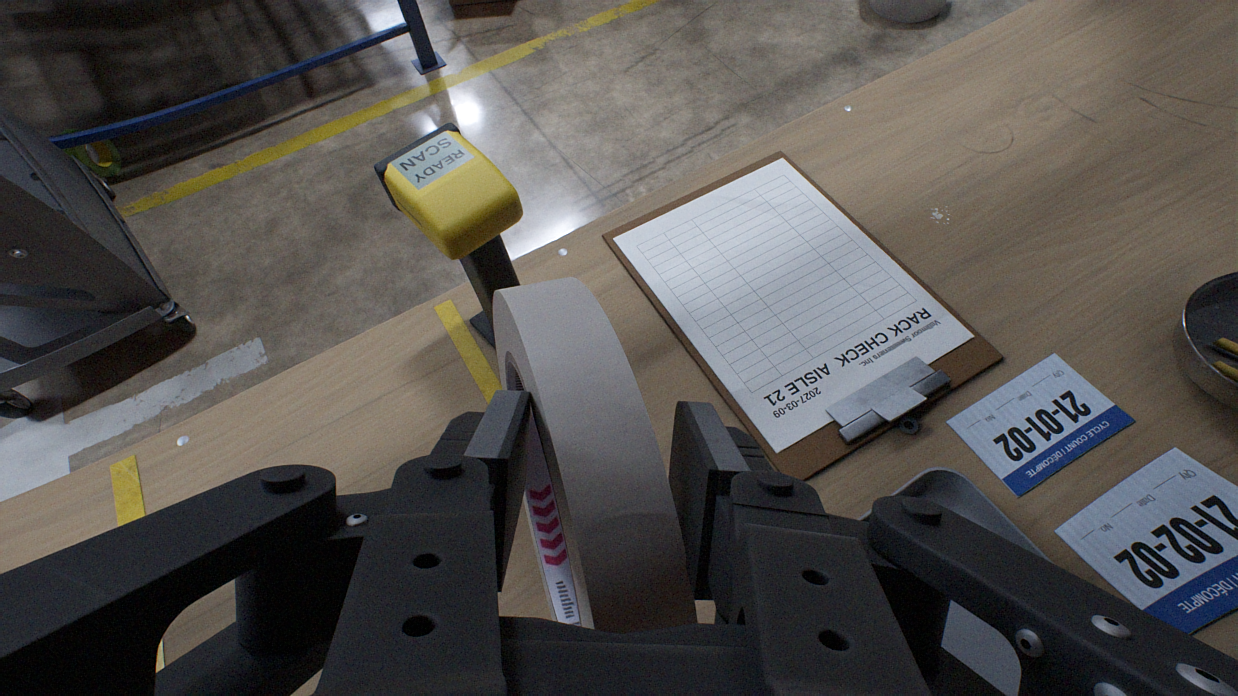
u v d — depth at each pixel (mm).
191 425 582
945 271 621
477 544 61
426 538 61
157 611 61
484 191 460
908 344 573
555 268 655
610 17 2401
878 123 741
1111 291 596
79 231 1408
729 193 689
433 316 631
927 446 526
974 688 83
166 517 71
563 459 110
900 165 702
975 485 481
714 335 592
